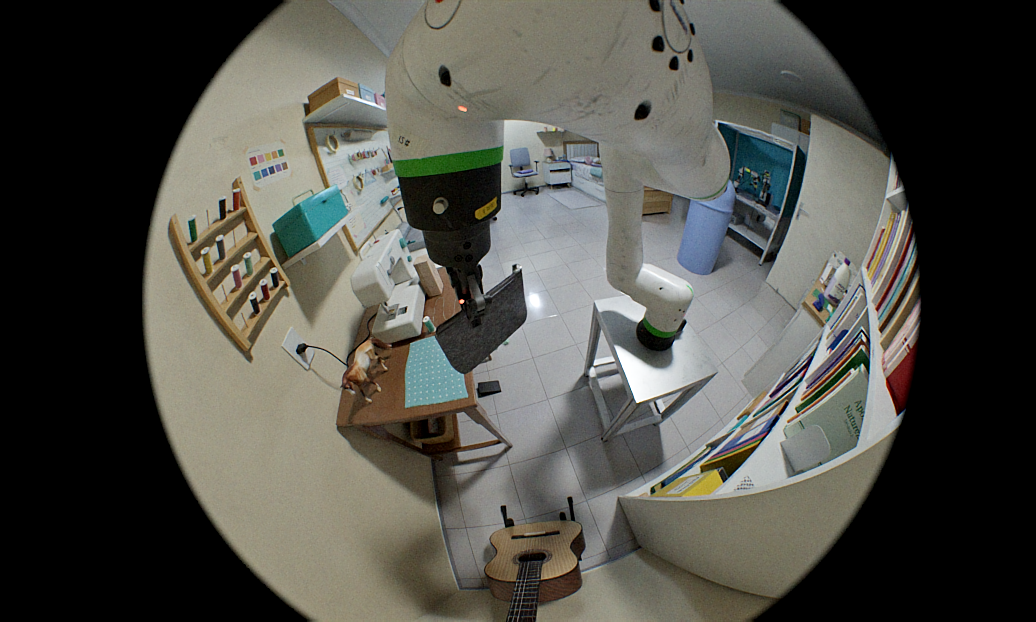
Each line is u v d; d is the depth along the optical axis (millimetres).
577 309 1734
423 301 780
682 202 3589
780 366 693
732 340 1267
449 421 925
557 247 2484
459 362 339
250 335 215
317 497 223
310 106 328
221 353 121
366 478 450
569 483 847
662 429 964
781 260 1375
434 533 574
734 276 1803
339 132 599
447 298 815
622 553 506
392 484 556
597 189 3452
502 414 1173
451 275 242
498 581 242
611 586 275
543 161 4209
